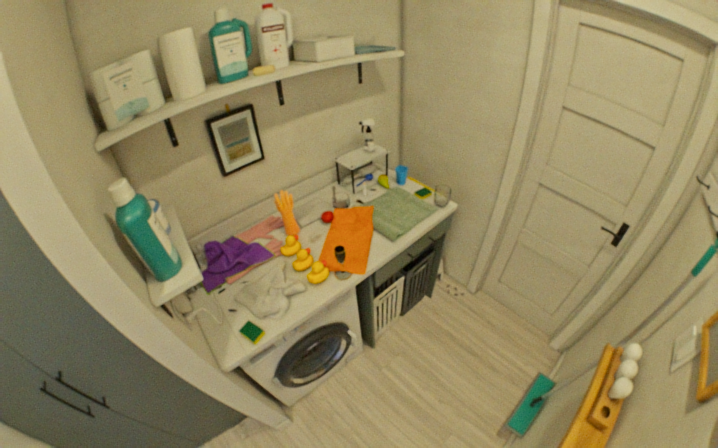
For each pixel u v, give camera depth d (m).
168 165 0.939
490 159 1.408
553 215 1.326
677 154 0.660
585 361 1.032
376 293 1.962
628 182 0.923
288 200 1.165
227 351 0.840
